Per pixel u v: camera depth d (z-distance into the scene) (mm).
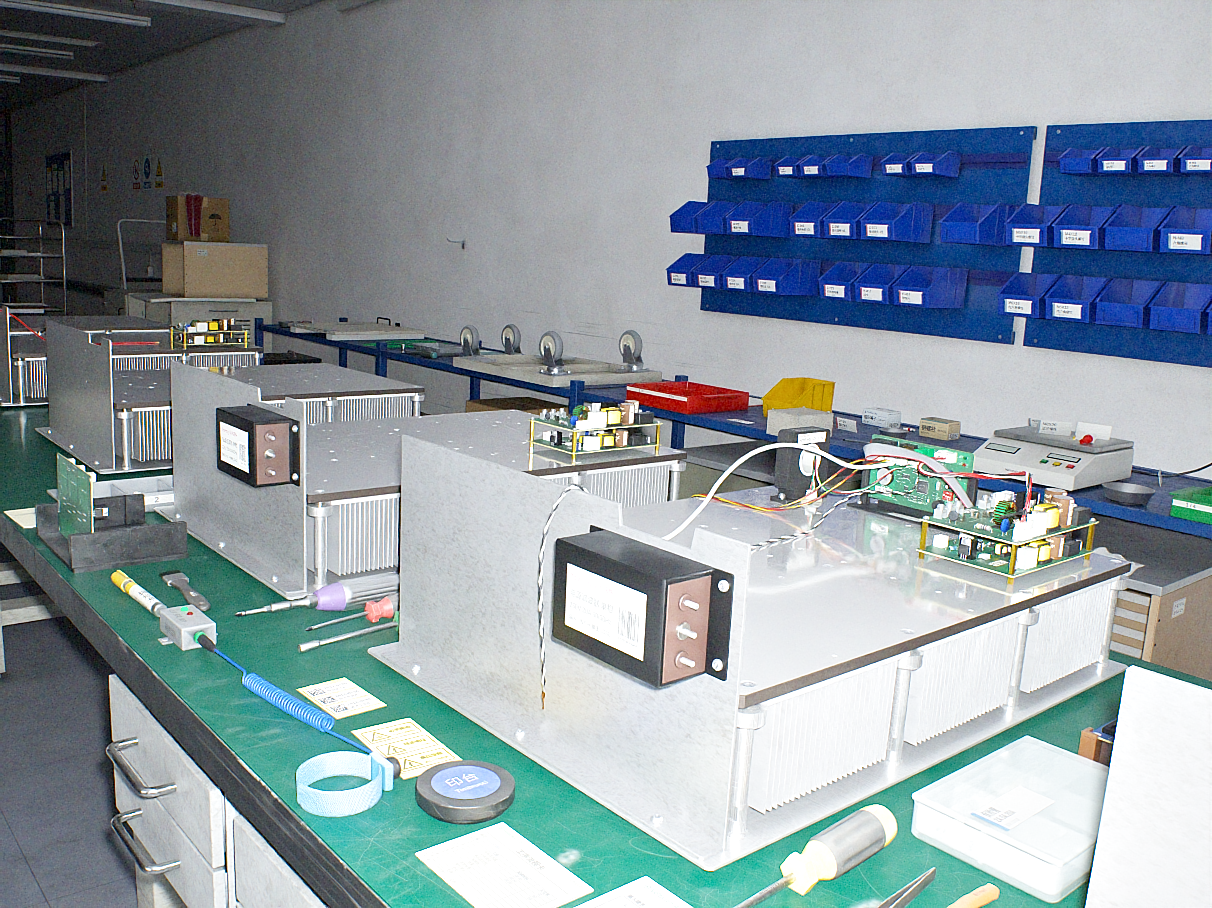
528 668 906
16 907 1888
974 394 3432
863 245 3685
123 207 10010
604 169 4715
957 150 3378
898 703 876
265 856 871
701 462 3433
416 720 948
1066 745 958
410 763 866
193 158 8507
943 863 757
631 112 4552
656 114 4437
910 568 1054
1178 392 2941
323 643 1097
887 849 773
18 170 13286
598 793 811
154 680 1014
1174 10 2852
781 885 699
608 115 4665
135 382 2048
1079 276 3071
